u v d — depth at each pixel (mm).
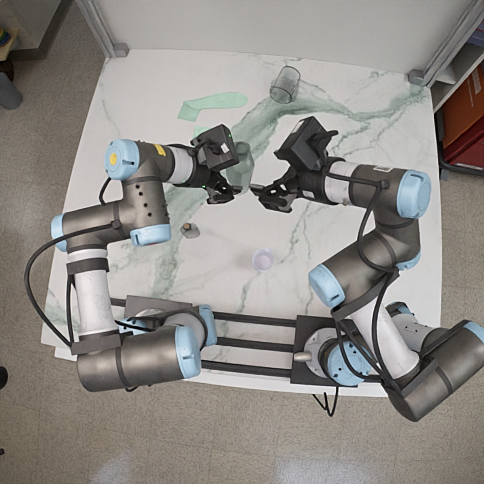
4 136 1797
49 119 1810
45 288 1614
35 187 1725
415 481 1396
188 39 1007
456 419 1454
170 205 948
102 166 976
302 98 1012
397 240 447
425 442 1437
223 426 1478
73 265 462
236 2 842
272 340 873
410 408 413
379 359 369
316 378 826
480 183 1698
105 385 432
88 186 964
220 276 907
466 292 1581
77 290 465
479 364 423
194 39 1006
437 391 414
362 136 985
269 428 1473
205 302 894
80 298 460
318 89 1019
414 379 417
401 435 1449
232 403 1499
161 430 1475
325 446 1450
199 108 1002
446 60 880
